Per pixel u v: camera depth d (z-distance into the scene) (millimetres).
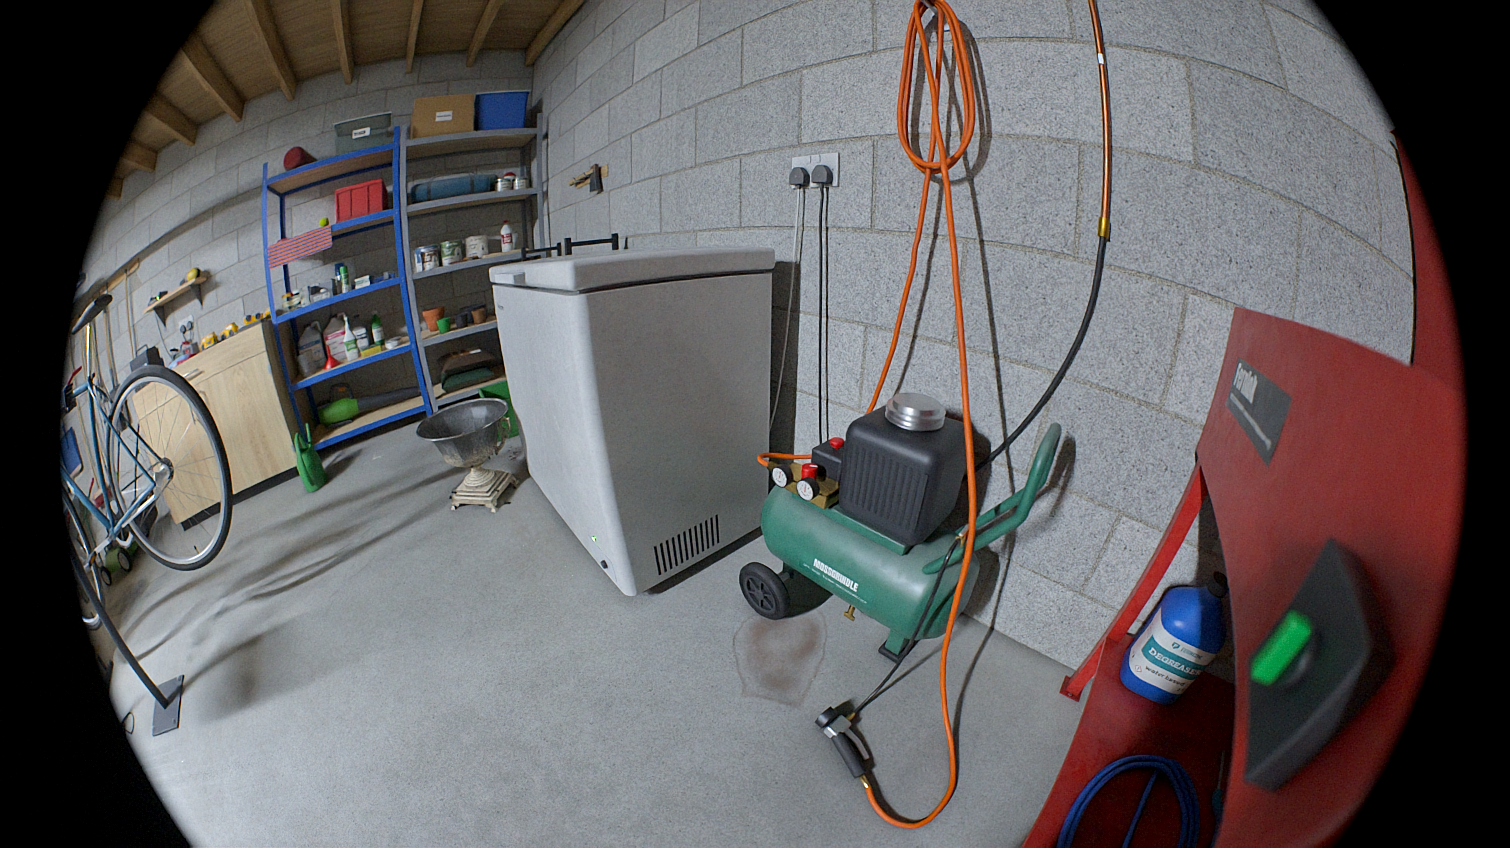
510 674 803
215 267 861
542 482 1382
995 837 474
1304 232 222
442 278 2199
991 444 842
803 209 992
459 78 1647
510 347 1198
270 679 498
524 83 1981
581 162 1761
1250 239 323
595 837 501
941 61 562
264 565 850
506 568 1127
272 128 805
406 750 542
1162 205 435
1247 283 356
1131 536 643
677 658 908
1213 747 327
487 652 846
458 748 595
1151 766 356
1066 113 489
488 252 2273
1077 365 658
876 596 797
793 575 1051
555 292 773
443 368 2103
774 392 1288
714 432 1043
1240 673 143
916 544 741
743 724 759
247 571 784
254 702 401
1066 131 506
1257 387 266
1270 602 144
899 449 699
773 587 950
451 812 458
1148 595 568
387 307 1978
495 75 1809
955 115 641
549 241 2332
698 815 570
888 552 802
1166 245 457
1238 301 381
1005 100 558
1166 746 384
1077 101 462
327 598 844
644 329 813
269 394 1194
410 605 923
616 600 1061
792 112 898
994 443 836
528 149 2250
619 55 1293
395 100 1412
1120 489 647
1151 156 412
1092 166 502
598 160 1634
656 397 889
